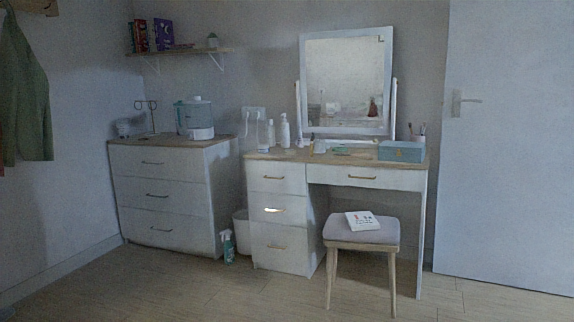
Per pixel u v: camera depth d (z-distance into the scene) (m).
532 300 1.823
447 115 1.865
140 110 2.714
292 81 2.279
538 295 1.861
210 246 2.290
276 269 2.173
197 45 2.315
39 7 1.901
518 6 1.639
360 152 1.977
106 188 2.468
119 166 2.425
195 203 2.253
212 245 2.285
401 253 2.265
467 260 1.995
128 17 2.560
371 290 1.952
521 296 1.857
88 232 2.356
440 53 1.930
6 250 1.902
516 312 1.737
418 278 1.829
